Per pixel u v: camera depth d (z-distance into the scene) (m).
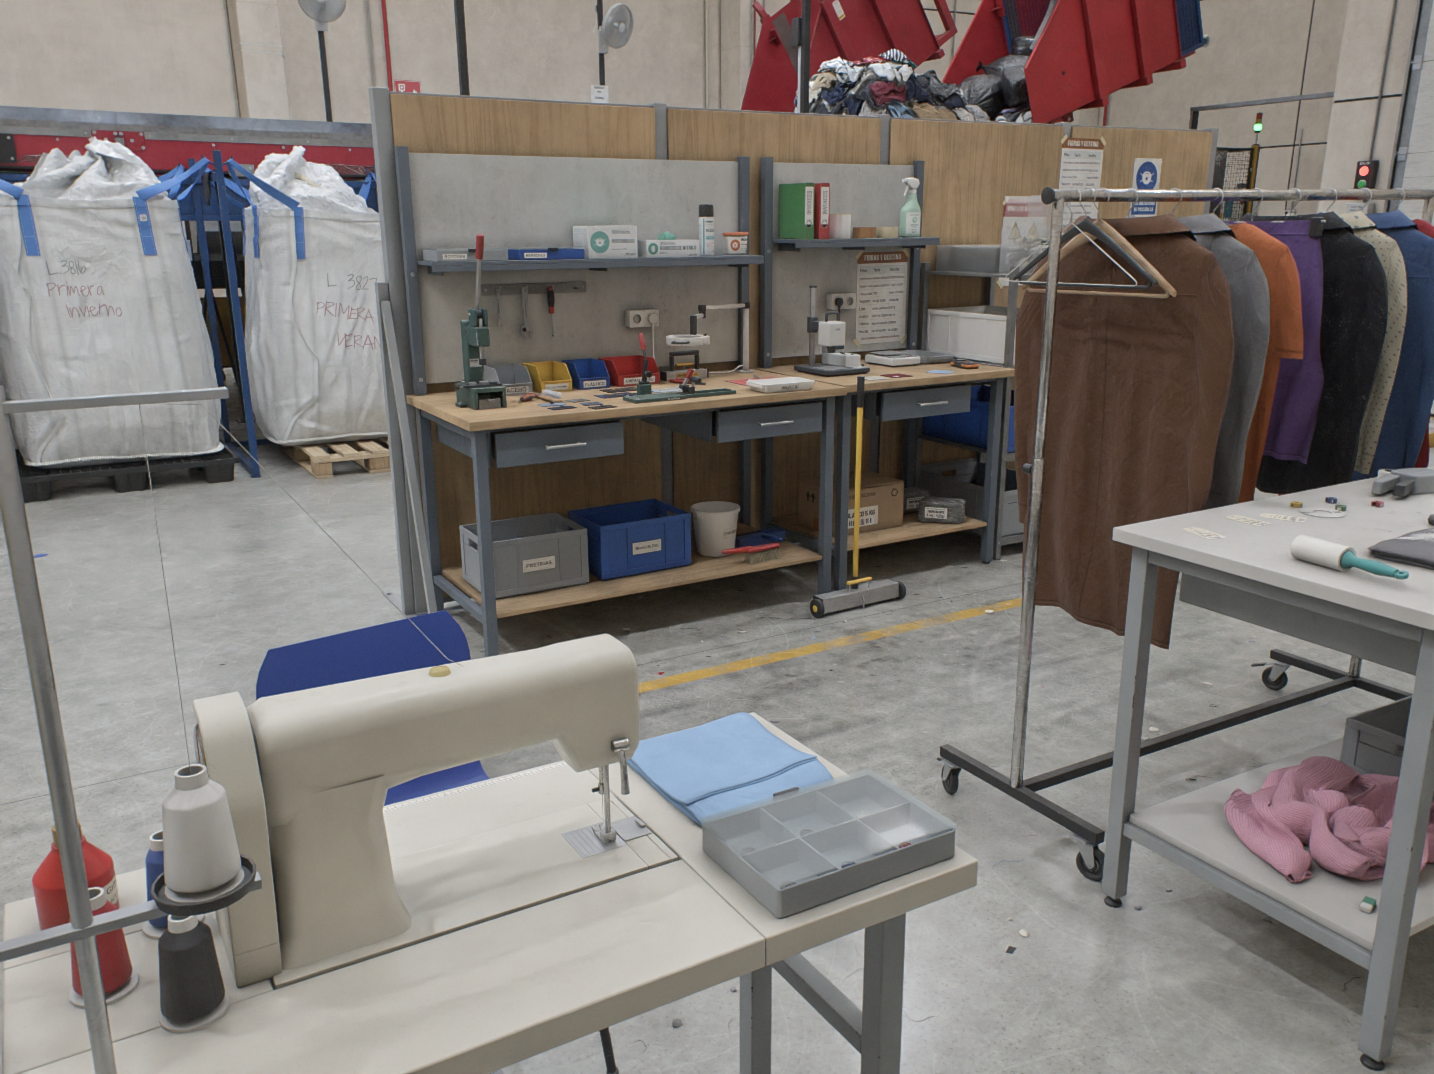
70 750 3.513
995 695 3.865
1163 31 11.694
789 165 5.037
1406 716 2.907
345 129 8.114
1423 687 1.989
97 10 11.635
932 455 5.891
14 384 6.552
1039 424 2.706
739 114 4.898
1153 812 2.621
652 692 3.902
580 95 14.298
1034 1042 2.245
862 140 5.242
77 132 7.346
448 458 4.591
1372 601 2.012
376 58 13.021
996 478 5.241
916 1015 2.319
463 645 2.290
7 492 0.881
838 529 4.857
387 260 4.310
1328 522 2.504
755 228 5.063
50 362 6.503
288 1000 1.204
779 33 13.729
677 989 1.250
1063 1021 2.303
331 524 6.104
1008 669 4.088
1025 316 2.982
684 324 4.951
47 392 6.522
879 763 3.385
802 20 9.722
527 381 4.465
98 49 11.708
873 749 3.474
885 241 5.141
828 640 4.377
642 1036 2.263
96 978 0.998
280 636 4.456
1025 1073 2.165
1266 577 2.179
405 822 1.554
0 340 6.501
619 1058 2.205
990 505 5.261
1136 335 2.692
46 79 11.551
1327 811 2.505
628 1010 1.222
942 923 2.618
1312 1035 2.271
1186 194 2.766
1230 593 2.419
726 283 5.010
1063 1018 2.312
